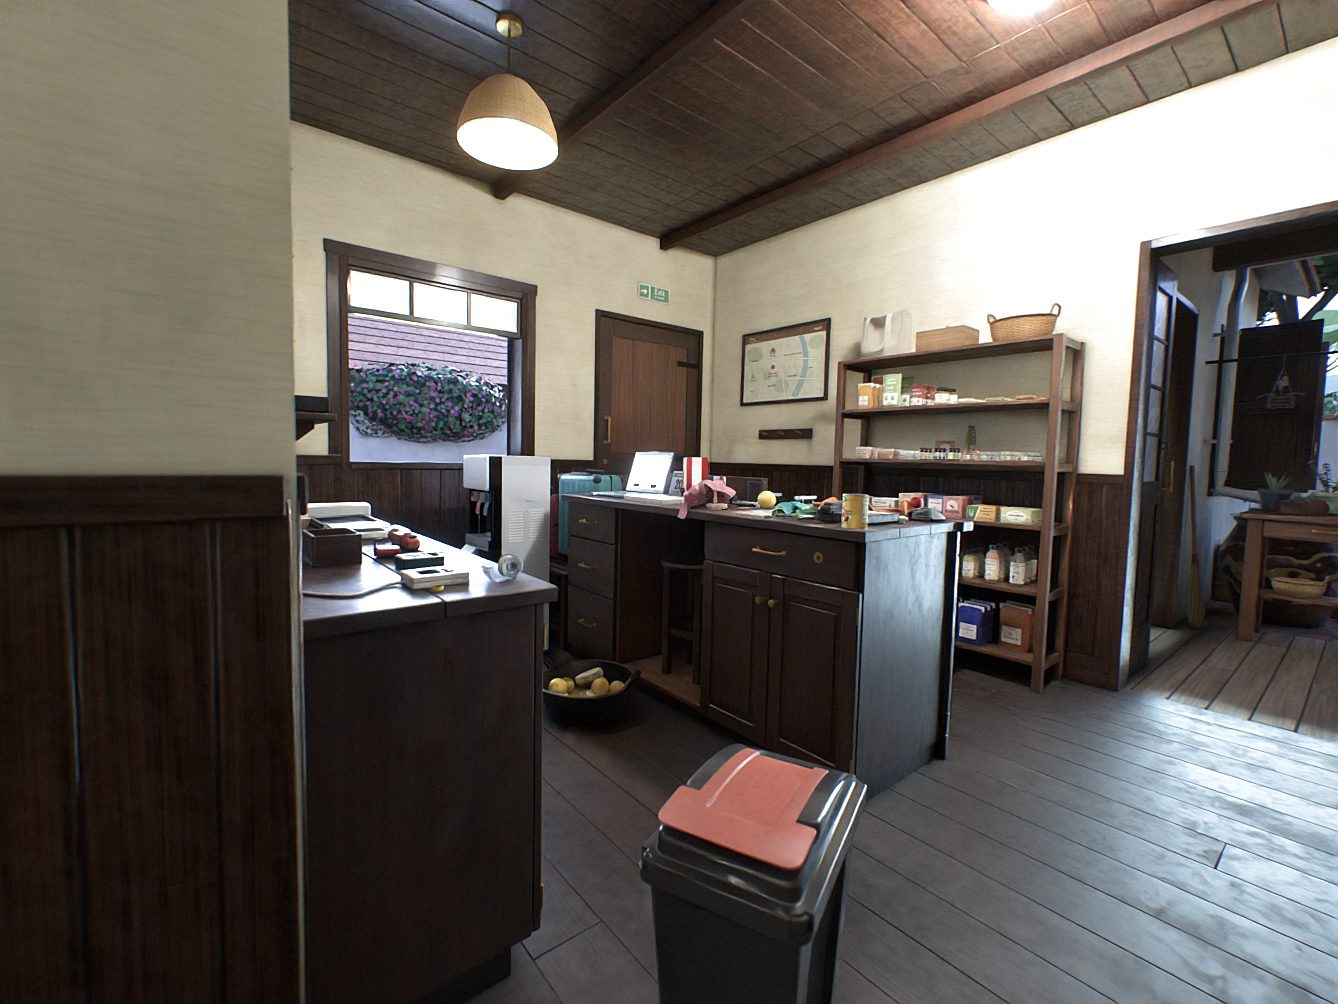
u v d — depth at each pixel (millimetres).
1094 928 1357
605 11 2176
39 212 562
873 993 1178
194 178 632
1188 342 3813
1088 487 2861
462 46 2380
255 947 710
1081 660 2891
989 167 3177
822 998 1109
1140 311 2686
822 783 1021
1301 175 2299
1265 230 2425
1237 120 2434
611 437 4296
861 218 3777
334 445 3152
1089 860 1591
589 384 4137
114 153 592
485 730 1119
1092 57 2332
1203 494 4338
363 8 2188
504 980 1188
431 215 3396
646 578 2818
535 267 3823
